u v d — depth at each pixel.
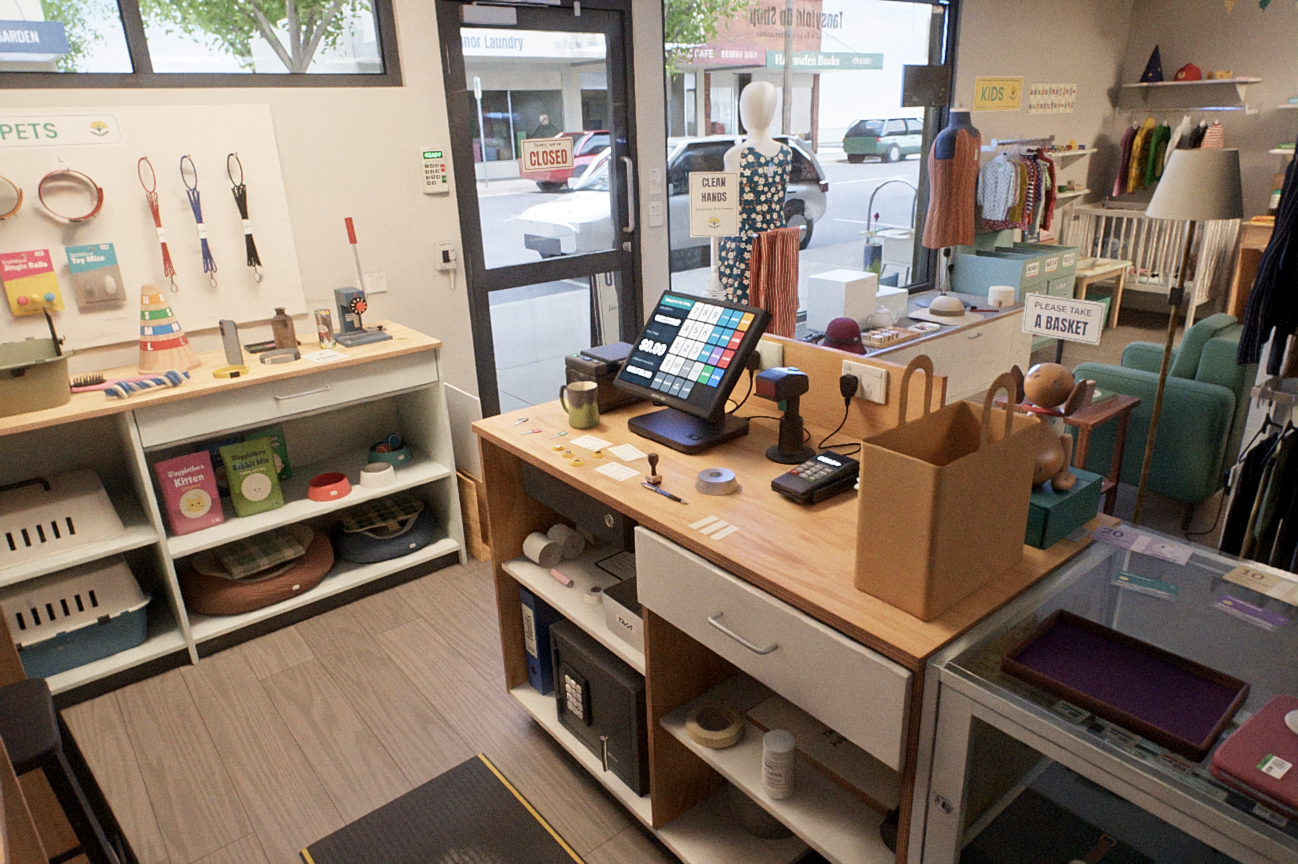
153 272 2.760
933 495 1.148
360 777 2.225
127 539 2.536
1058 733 1.012
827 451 1.698
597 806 2.106
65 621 2.506
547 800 2.130
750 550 1.432
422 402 3.188
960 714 1.125
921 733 1.185
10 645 1.780
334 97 2.994
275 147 2.896
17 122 2.447
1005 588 1.295
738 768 1.642
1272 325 2.466
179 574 2.862
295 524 3.127
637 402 2.193
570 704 2.113
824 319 4.709
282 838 2.042
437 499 3.318
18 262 2.497
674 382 1.867
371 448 3.252
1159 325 6.423
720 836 1.861
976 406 1.365
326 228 3.090
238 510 2.799
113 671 2.569
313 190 3.028
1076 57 6.114
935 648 1.160
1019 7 5.506
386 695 2.542
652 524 1.565
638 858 1.955
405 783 2.200
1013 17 5.491
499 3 3.292
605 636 1.902
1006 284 5.481
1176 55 6.294
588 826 2.048
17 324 2.567
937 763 1.179
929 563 1.183
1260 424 2.968
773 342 2.032
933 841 1.222
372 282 3.241
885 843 1.451
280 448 3.068
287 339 2.845
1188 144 6.017
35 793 1.883
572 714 2.151
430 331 3.454
